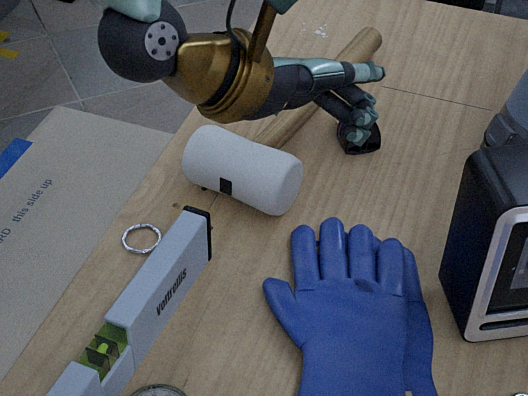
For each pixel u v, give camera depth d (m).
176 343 0.652
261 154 0.733
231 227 0.746
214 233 0.740
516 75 0.929
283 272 0.708
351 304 0.664
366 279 0.683
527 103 0.749
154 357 0.642
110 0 0.495
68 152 1.978
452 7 1.033
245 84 0.545
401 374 0.625
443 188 0.790
